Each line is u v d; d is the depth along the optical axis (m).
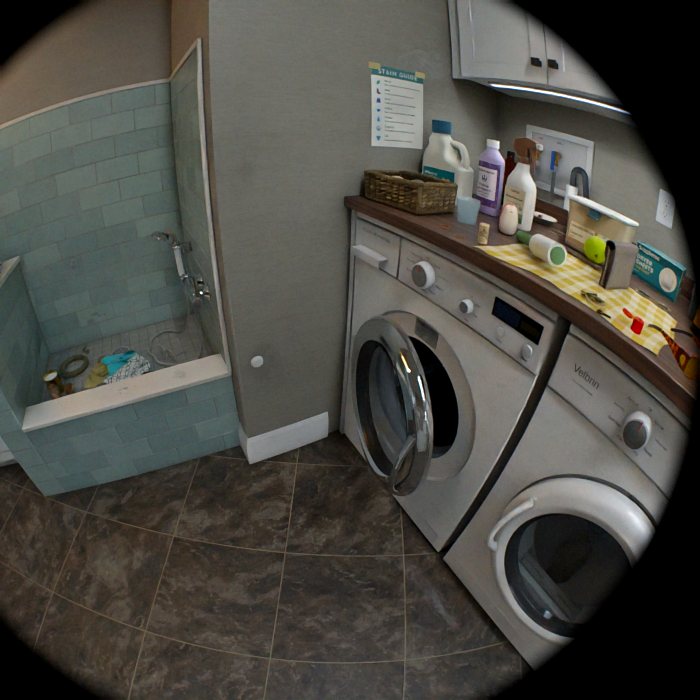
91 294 1.595
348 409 1.464
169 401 1.279
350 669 0.741
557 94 0.641
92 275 1.552
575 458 0.527
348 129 0.934
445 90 0.966
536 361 0.595
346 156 0.980
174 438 1.376
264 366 1.254
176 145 1.333
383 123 0.961
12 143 1.031
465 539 0.899
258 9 0.633
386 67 0.854
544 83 0.622
